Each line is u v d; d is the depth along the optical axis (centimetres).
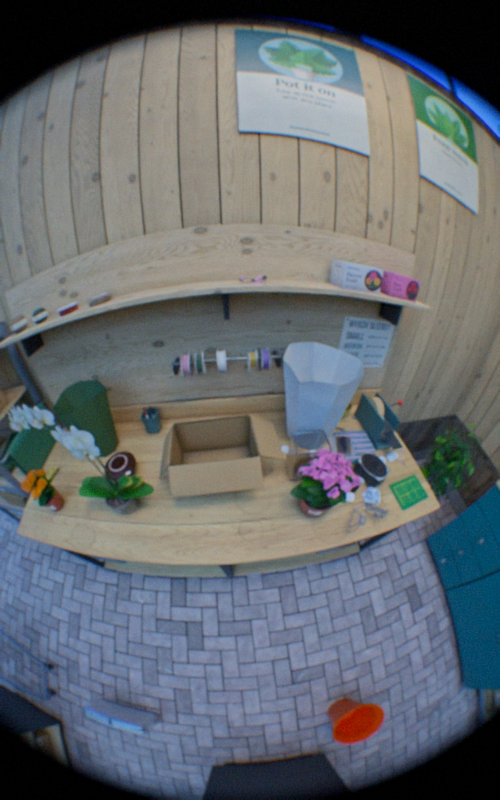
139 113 20.6
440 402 127.7
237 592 114.0
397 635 71.6
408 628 72.7
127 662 66.7
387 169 37.2
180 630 91.7
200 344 87.2
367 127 24.0
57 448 93.9
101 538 62.1
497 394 93.4
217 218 56.3
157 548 61.9
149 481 82.3
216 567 113.7
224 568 88.0
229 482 66.2
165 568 111.4
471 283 65.3
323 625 91.2
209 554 61.3
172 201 49.9
